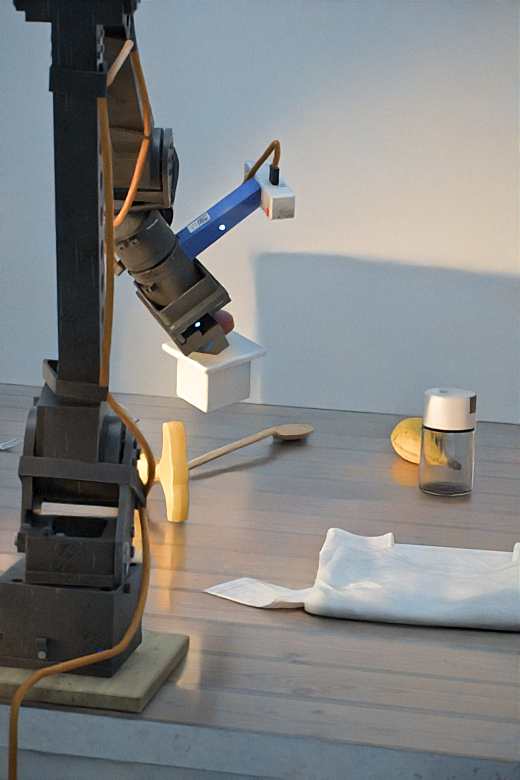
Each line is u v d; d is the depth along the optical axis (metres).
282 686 1.471
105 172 1.354
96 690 1.407
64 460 1.451
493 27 2.394
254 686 1.468
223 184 2.500
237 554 1.827
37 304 2.583
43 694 1.414
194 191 2.510
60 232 1.392
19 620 1.442
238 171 2.493
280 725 1.389
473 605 1.626
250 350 1.912
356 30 2.429
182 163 2.507
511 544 1.901
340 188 2.470
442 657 1.553
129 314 2.559
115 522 1.483
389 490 2.101
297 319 2.512
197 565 1.786
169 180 1.776
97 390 1.436
